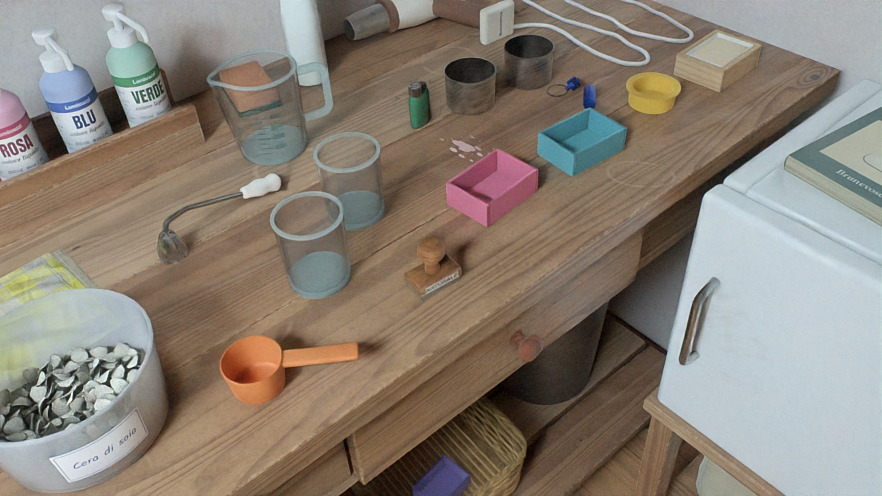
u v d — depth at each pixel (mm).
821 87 1039
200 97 1088
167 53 1042
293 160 961
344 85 1092
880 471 867
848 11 1062
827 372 860
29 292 802
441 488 1386
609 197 875
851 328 806
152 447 655
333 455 764
